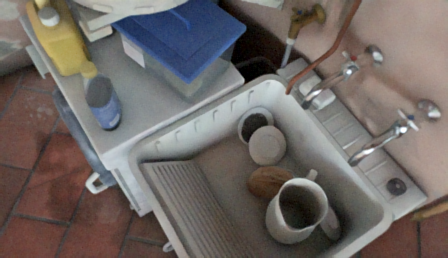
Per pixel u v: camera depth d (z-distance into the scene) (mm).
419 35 821
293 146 1277
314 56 1169
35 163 1742
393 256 1639
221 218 1151
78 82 1118
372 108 1056
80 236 1616
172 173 1130
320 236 1195
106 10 802
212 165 1276
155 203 999
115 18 846
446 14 752
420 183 1046
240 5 1420
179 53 963
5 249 1589
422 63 848
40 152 1764
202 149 1283
